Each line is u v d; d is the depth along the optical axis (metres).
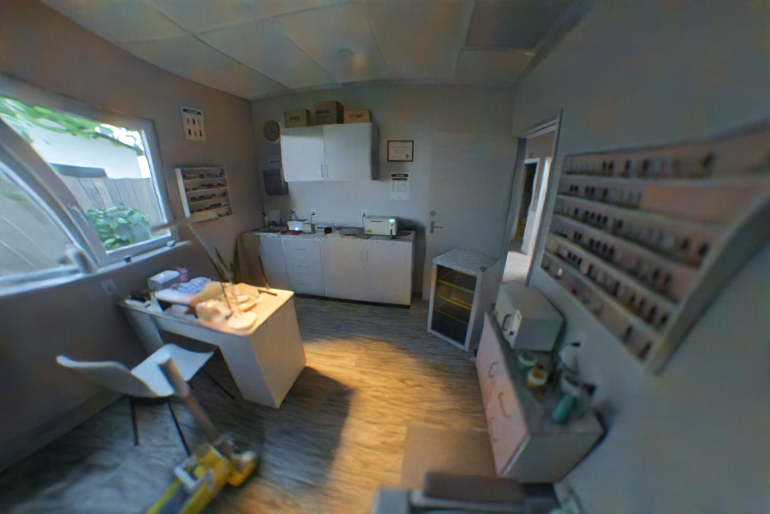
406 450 1.270
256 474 1.065
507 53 1.470
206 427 0.920
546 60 1.438
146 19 1.055
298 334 1.723
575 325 1.137
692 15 0.591
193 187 1.918
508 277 3.716
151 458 1.055
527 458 0.906
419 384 1.759
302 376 1.786
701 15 0.575
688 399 0.528
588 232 1.072
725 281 0.478
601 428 0.789
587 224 1.028
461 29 1.246
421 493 0.783
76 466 1.035
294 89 2.284
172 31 1.121
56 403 1.137
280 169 2.684
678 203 0.589
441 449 1.274
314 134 2.293
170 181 1.706
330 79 2.086
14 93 1.013
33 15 1.065
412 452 1.258
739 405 0.451
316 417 1.456
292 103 2.469
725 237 0.444
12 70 1.011
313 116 2.260
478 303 1.906
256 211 2.915
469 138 2.209
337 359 1.989
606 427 0.794
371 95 2.344
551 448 0.858
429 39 1.382
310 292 2.838
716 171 0.501
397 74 2.003
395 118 2.411
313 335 2.282
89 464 1.037
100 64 1.201
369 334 2.332
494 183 2.353
